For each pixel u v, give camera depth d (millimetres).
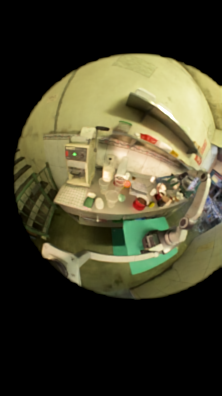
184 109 430
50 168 407
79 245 343
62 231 324
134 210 511
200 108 352
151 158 857
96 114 361
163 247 199
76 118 290
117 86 196
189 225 202
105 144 600
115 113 418
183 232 207
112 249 545
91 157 448
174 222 1386
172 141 758
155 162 912
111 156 669
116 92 250
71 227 491
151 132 638
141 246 313
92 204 375
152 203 554
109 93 239
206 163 1485
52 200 458
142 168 919
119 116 451
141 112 464
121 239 753
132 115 473
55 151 354
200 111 397
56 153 376
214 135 740
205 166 1582
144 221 538
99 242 564
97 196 472
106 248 524
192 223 205
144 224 509
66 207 266
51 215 319
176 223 1363
